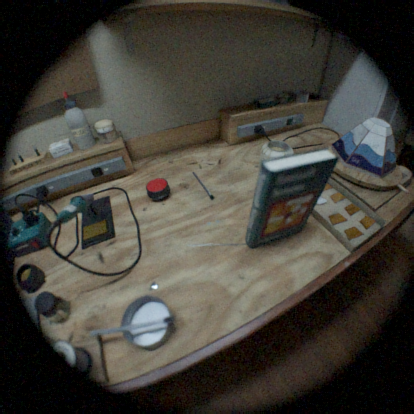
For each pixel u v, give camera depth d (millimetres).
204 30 550
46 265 418
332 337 953
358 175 567
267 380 836
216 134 823
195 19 516
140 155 729
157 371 282
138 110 631
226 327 333
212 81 678
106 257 437
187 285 390
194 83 655
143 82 580
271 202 339
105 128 547
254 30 609
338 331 971
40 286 374
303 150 723
